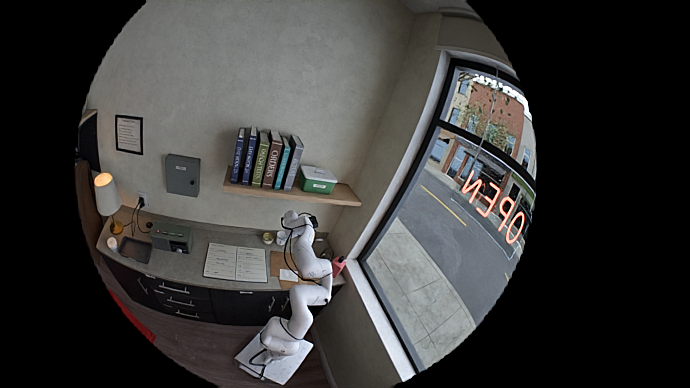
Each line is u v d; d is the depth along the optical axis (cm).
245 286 92.4
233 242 118.4
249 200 117.9
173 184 92.3
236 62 79.3
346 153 119.4
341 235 137.6
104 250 57.5
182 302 90.4
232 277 93.4
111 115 66.1
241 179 94.6
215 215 116.8
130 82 63.8
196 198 107.4
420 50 83.3
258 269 104.9
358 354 82.2
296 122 101.9
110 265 62.0
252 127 93.0
